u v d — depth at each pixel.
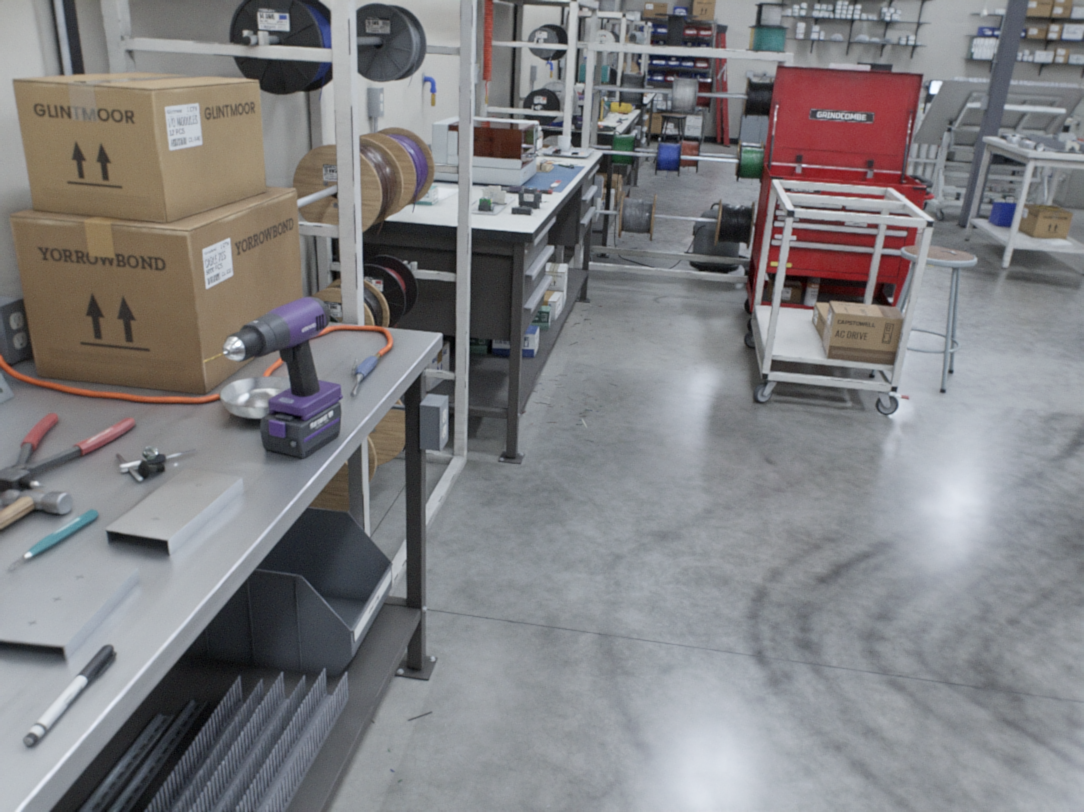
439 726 2.137
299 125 3.045
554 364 4.520
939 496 3.384
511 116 6.518
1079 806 2.008
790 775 2.050
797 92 5.121
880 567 2.897
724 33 13.831
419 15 4.202
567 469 3.435
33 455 1.371
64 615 0.984
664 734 2.150
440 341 2.009
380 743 2.077
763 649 2.473
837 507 3.262
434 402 2.022
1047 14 13.222
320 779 1.712
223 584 1.094
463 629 2.487
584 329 5.085
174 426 1.493
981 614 2.681
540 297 3.482
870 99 5.073
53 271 1.573
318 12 2.060
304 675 1.871
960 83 9.274
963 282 6.612
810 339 4.325
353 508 2.273
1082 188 10.131
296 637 1.956
